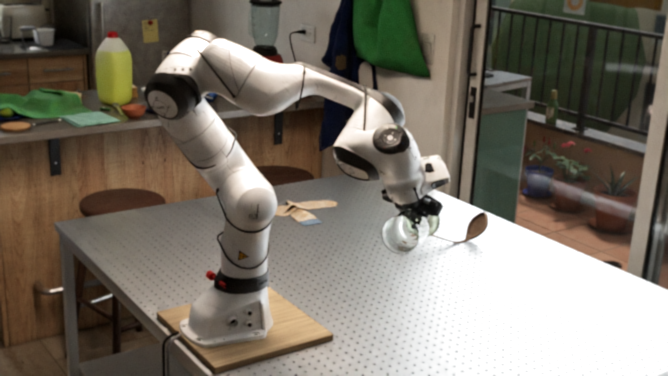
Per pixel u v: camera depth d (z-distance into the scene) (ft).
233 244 6.568
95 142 11.296
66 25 16.483
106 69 11.389
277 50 14.118
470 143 11.092
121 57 11.358
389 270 8.219
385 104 5.776
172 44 16.389
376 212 9.733
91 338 11.706
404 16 10.873
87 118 10.807
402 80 11.630
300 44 13.535
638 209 9.016
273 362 6.510
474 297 7.729
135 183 11.783
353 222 9.402
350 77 12.379
